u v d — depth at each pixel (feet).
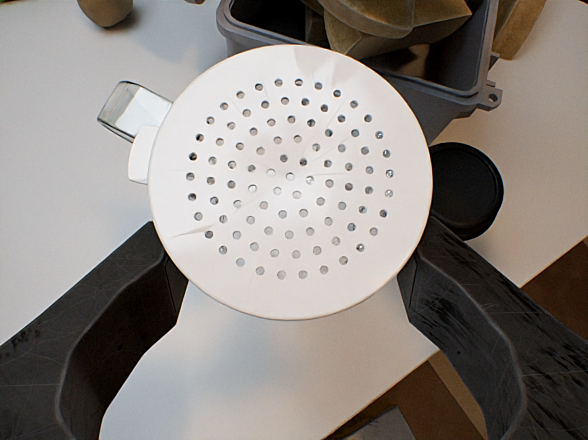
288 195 0.412
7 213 1.123
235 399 1.032
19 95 1.241
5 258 1.084
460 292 0.365
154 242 0.421
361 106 0.422
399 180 0.410
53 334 0.328
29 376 0.298
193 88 0.422
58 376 0.298
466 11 1.133
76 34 1.332
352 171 0.414
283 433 1.019
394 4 0.766
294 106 0.423
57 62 1.291
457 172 0.906
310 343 1.095
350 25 0.822
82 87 1.272
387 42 1.002
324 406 1.048
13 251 1.092
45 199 1.146
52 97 1.250
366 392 1.070
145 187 1.188
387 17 0.769
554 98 1.453
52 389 0.289
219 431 1.005
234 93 0.423
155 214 0.401
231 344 1.074
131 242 0.422
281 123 0.421
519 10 1.369
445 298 0.385
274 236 0.403
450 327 0.390
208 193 0.408
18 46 1.295
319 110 0.423
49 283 1.075
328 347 1.097
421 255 0.397
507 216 1.280
